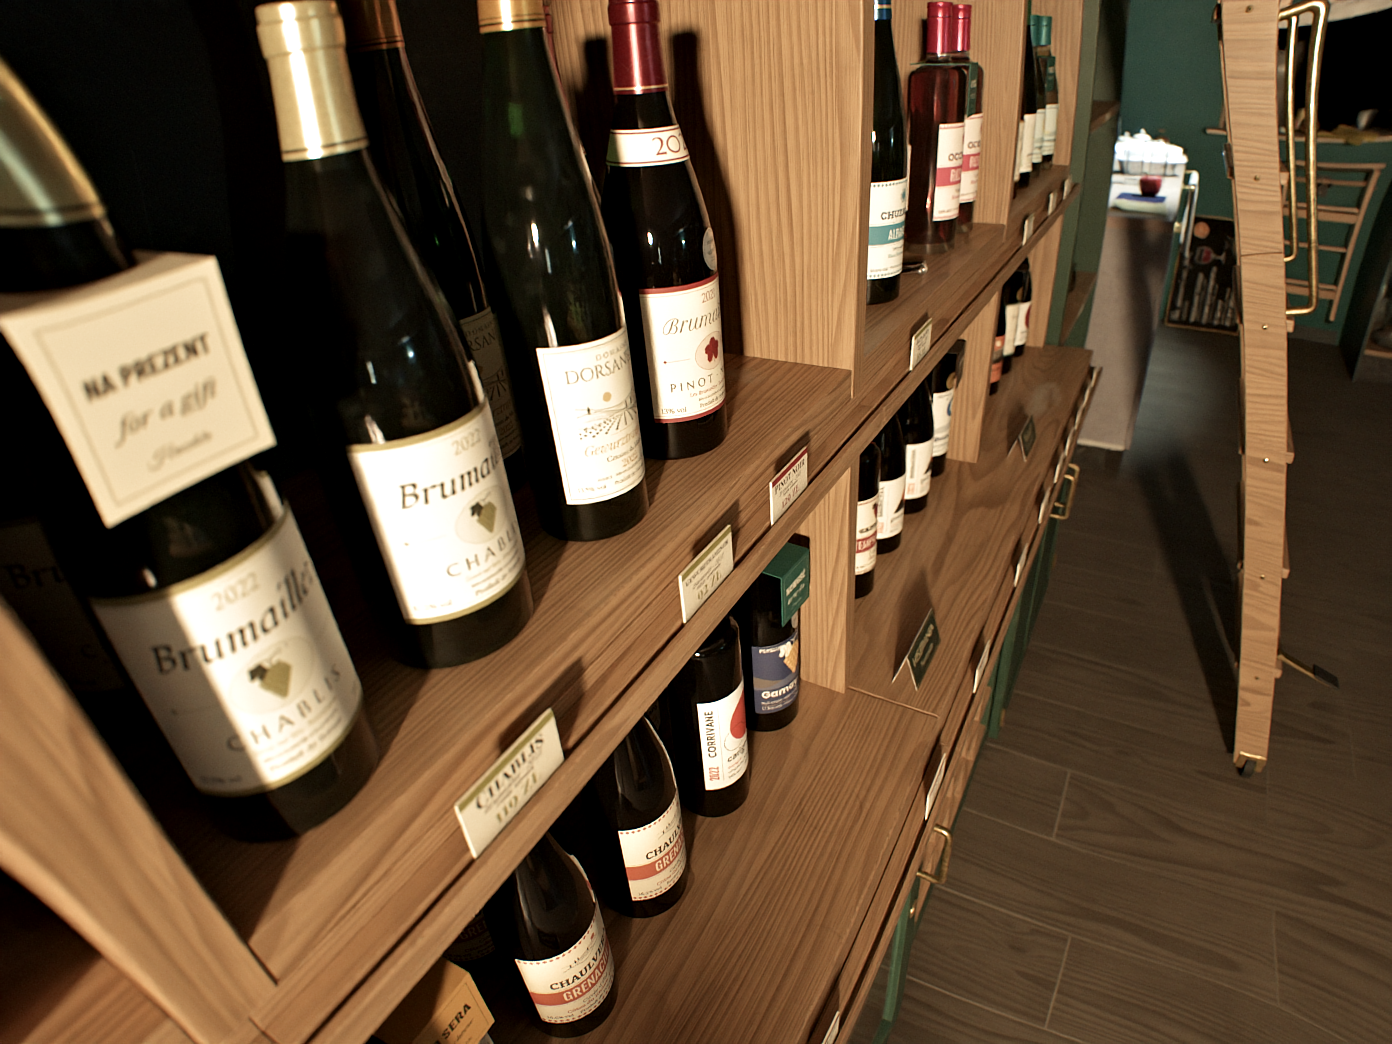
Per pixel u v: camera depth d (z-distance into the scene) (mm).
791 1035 609
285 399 572
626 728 428
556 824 795
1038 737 1821
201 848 305
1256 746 1619
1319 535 2433
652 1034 615
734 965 663
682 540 497
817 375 708
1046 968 1357
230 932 260
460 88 646
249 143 500
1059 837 1591
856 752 853
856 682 943
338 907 307
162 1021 247
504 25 359
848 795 806
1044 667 2016
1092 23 1517
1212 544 2432
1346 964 1305
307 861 301
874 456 975
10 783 194
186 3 445
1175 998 1276
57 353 194
